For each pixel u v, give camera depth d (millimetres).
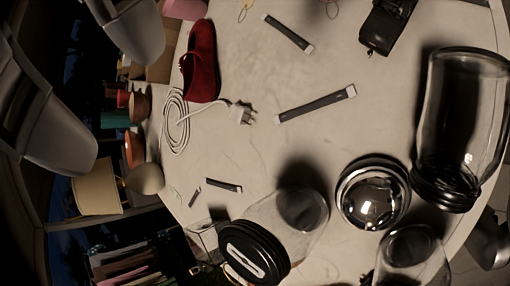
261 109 246
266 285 104
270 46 236
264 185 246
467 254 353
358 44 170
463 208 61
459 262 372
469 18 86
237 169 276
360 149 173
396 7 107
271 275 101
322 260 192
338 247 181
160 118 475
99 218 1210
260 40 247
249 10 260
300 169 214
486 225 109
